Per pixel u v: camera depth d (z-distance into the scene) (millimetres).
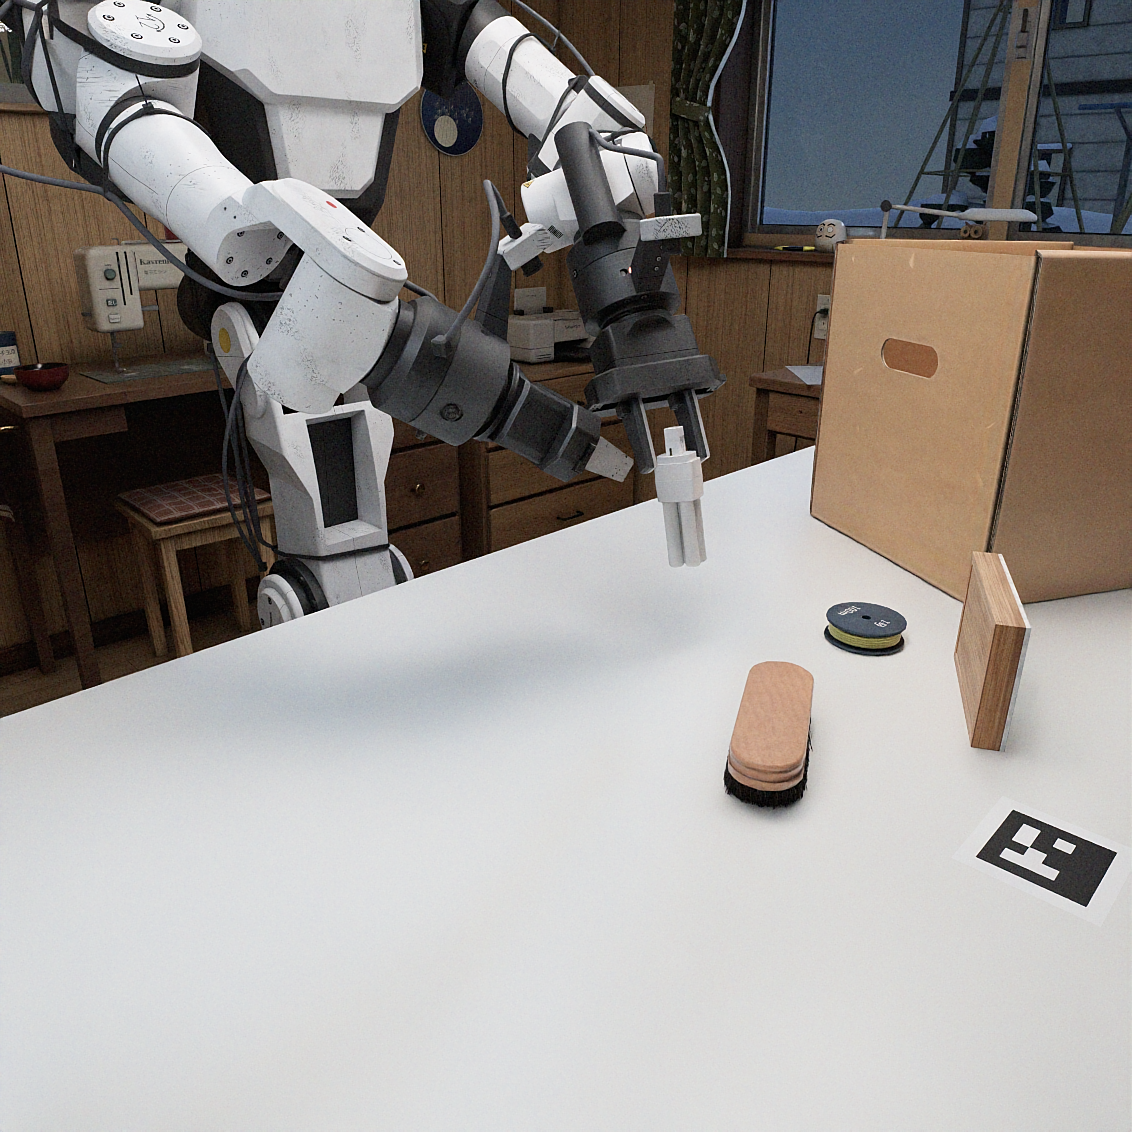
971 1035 413
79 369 2111
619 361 740
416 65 963
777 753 573
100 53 608
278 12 836
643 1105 382
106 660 2374
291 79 872
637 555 1008
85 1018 420
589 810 577
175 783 601
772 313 2710
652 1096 386
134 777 607
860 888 508
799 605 880
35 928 474
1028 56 2153
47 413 1747
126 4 628
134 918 483
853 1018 424
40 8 612
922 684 731
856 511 1041
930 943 468
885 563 986
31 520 2204
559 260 3283
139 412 1993
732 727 671
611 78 2904
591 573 958
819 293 2582
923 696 713
